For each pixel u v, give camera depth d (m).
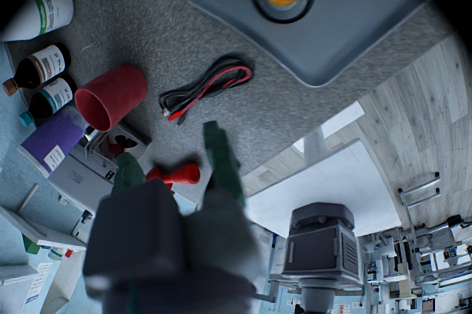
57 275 1.213
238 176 0.104
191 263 0.055
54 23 0.115
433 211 1.295
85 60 0.211
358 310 1.360
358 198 0.400
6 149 0.202
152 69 0.218
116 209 0.051
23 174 0.293
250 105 0.235
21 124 0.225
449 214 1.202
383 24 0.090
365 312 1.275
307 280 0.388
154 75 0.226
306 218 0.469
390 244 1.600
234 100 0.236
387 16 0.083
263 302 2.628
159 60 0.204
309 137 0.751
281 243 2.557
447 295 1.577
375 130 0.966
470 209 0.956
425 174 1.017
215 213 0.069
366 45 0.111
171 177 0.394
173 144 0.350
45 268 0.562
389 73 0.131
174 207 0.064
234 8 0.133
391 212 0.400
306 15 0.120
